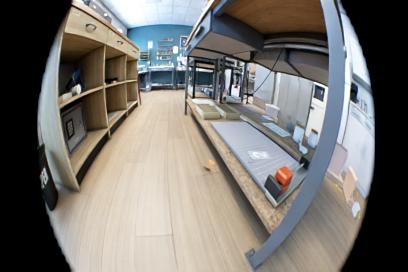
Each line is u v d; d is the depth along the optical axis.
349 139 0.480
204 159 0.827
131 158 0.709
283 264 0.227
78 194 0.274
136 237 0.307
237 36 0.589
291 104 1.850
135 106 1.899
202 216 0.460
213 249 0.337
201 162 0.794
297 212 0.152
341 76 0.051
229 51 0.969
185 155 0.842
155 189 0.542
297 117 1.728
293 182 0.332
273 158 0.471
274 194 0.277
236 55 1.538
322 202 0.404
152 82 4.683
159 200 0.492
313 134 0.648
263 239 0.353
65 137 0.268
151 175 0.620
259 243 0.341
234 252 0.324
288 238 0.319
